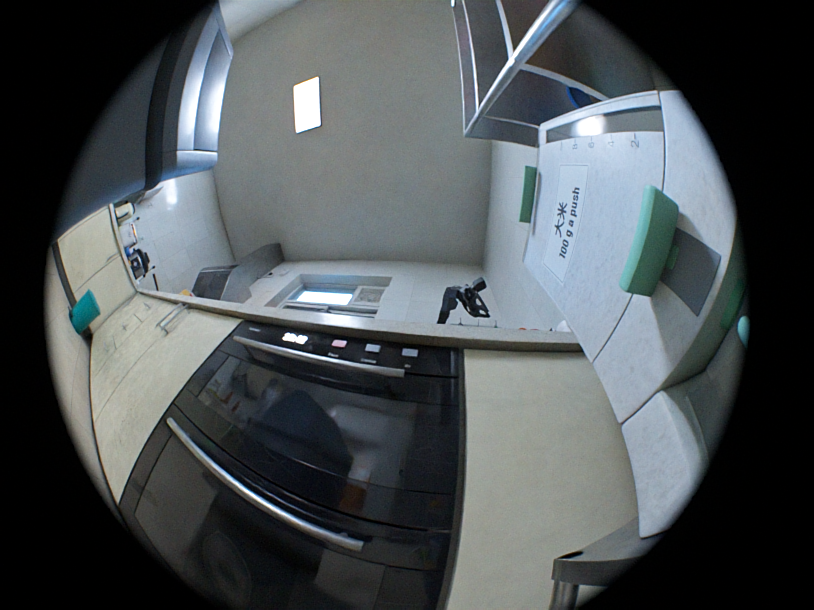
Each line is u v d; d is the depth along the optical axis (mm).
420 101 1274
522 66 132
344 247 2294
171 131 91
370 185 1841
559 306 205
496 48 244
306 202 2040
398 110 1359
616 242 104
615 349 104
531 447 209
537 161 702
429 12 555
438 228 1975
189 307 577
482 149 1438
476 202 1743
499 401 285
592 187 123
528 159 791
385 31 784
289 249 2442
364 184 1843
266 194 2032
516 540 103
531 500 144
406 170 1700
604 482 114
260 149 1686
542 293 782
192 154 168
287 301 1869
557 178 184
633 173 64
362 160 1701
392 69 1091
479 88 359
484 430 248
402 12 585
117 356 281
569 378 292
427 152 1564
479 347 390
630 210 80
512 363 346
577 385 274
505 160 1137
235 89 1123
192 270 1936
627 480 91
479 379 326
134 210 772
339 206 2019
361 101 1333
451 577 83
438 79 1103
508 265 1252
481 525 134
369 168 1740
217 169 1845
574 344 338
